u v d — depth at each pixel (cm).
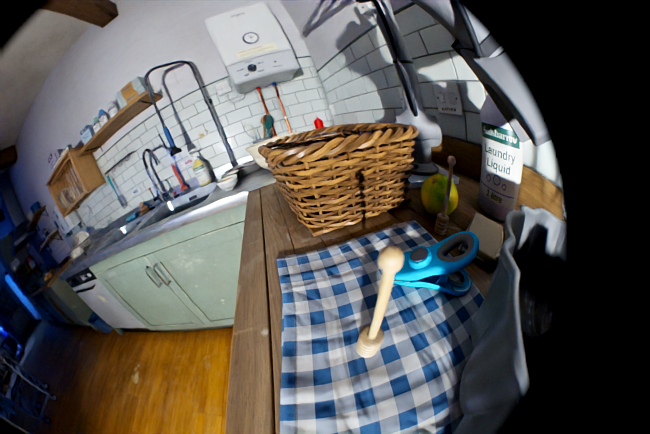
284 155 20.2
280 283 21.6
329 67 61.4
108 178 108.0
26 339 191.3
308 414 8.7
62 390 75.5
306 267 22.2
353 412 7.5
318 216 25.0
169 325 116.9
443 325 8.6
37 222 134.5
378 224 23.6
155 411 71.5
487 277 7.7
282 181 29.4
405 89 19.1
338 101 75.3
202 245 76.7
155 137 101.3
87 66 56.5
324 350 12.9
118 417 63.7
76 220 128.9
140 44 58.9
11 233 129.2
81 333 162.2
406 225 20.2
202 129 100.3
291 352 13.9
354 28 27.4
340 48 43.9
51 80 47.7
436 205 16.7
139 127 95.8
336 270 19.9
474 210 14.5
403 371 8.1
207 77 81.5
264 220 37.9
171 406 75.0
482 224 10.5
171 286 92.0
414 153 27.0
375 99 46.5
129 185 119.2
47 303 147.0
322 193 22.7
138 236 71.2
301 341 14.5
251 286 23.4
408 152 18.5
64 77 53.2
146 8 37.1
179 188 121.4
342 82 60.3
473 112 10.9
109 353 123.7
